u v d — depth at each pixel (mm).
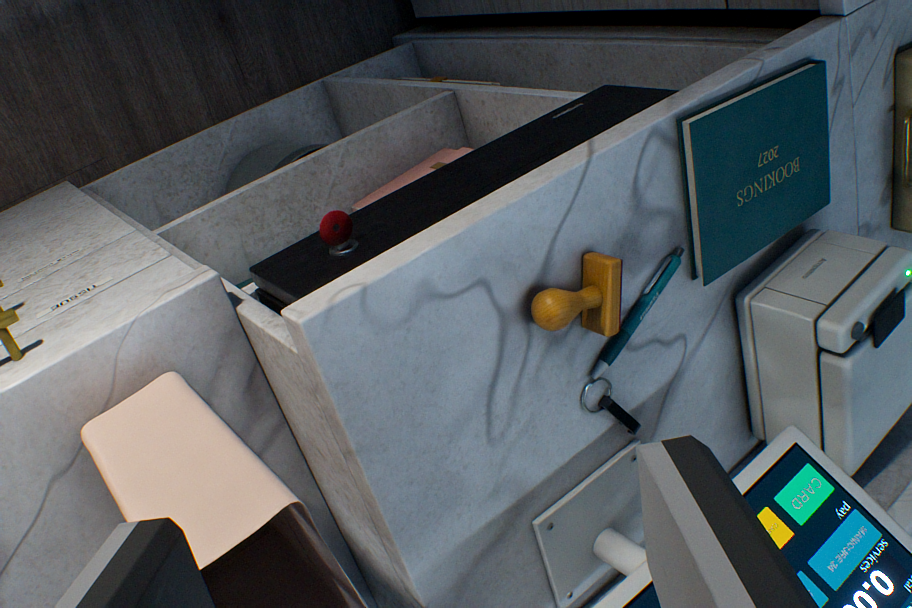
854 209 858
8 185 1154
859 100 810
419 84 1093
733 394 798
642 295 669
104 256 759
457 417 584
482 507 624
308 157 938
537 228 582
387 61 1372
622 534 715
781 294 718
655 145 634
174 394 557
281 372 593
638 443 711
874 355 696
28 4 1101
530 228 578
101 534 591
